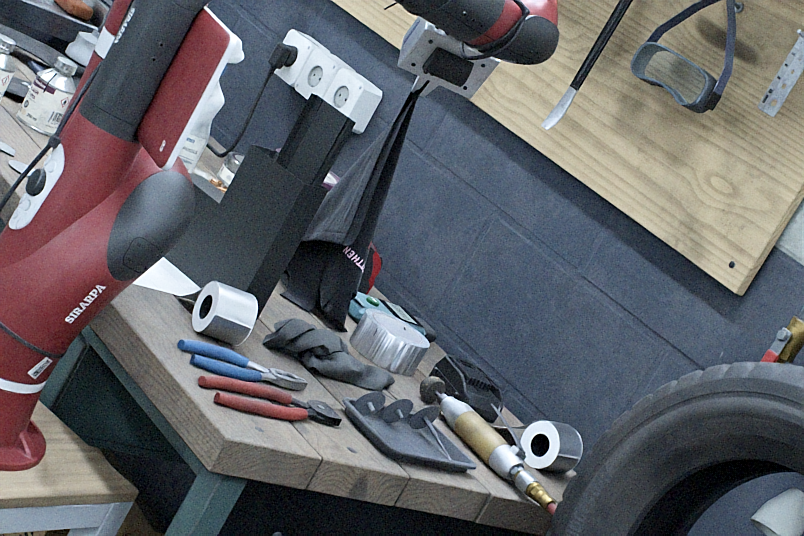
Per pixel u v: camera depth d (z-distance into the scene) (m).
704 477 2.038
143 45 1.861
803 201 2.314
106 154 1.890
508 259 2.665
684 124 2.451
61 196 1.894
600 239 2.547
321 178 2.284
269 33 3.221
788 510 1.904
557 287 2.583
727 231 2.357
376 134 2.945
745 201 2.347
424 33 2.315
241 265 2.282
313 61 3.030
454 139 2.809
